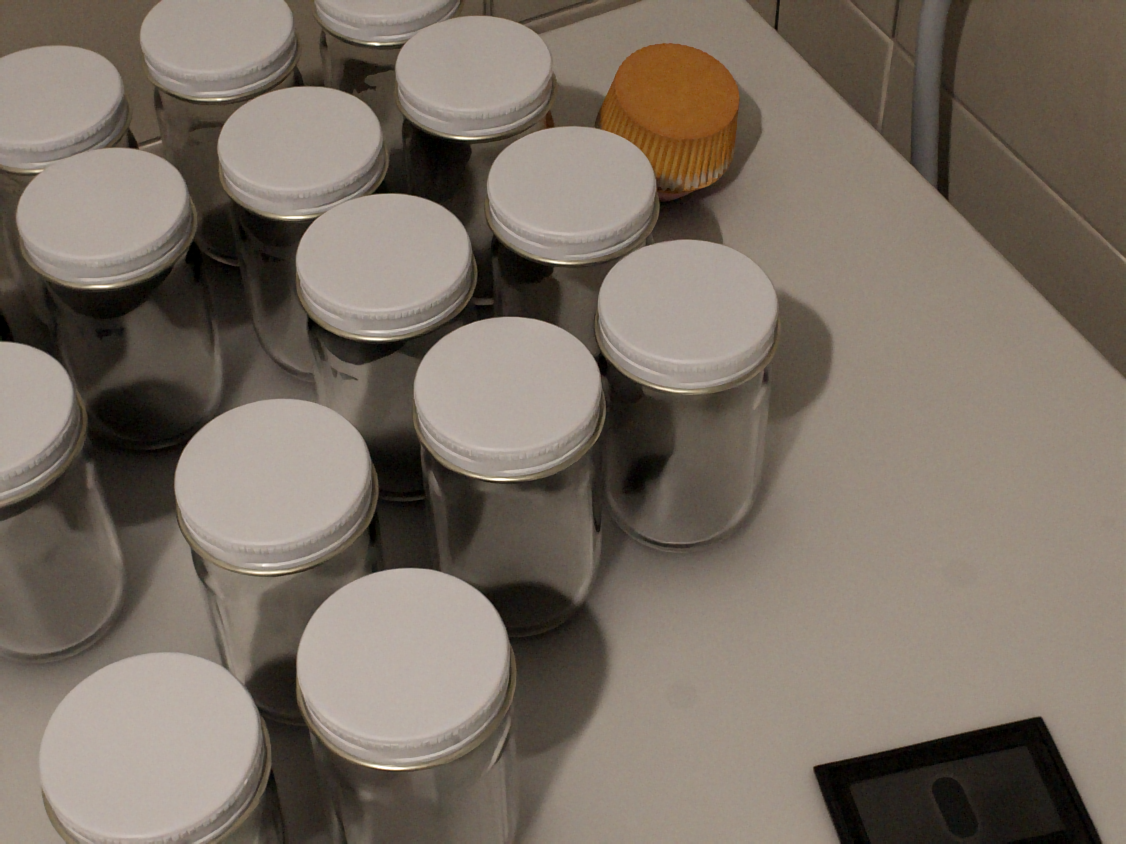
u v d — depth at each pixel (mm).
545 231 641
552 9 970
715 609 665
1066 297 896
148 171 664
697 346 602
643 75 781
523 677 646
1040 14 834
